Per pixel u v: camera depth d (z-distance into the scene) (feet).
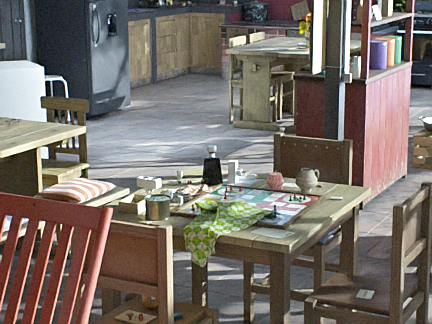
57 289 9.713
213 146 13.933
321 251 14.406
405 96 23.521
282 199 13.193
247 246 11.625
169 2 42.599
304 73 19.521
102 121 31.853
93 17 31.311
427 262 12.653
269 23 40.816
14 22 32.157
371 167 21.744
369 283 12.849
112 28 32.492
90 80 31.697
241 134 29.635
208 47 42.128
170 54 41.098
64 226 9.861
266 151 27.298
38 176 18.371
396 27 39.215
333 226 13.092
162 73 40.695
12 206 10.172
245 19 41.752
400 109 23.265
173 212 12.558
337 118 20.094
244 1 42.891
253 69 29.824
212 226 11.941
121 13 32.681
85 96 31.922
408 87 23.665
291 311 15.760
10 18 32.047
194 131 30.135
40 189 18.466
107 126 31.006
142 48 39.064
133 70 38.629
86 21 31.286
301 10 41.568
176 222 12.275
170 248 10.735
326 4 19.698
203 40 42.172
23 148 16.625
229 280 17.170
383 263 18.020
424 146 26.193
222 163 25.907
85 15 31.259
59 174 18.800
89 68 31.616
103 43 31.899
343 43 19.827
